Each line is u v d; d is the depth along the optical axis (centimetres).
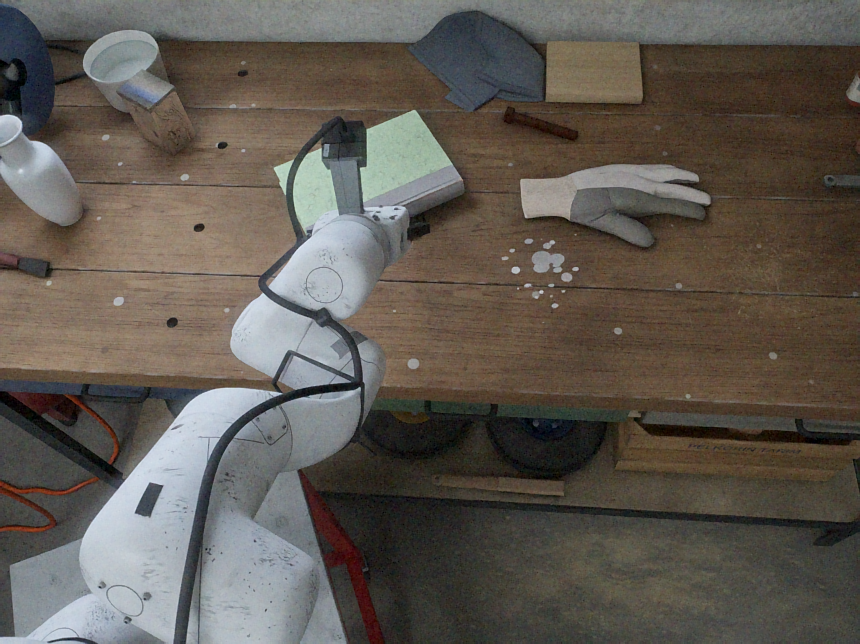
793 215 103.8
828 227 102.4
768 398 90.8
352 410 59.4
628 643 158.3
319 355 64.2
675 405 93.0
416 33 125.1
